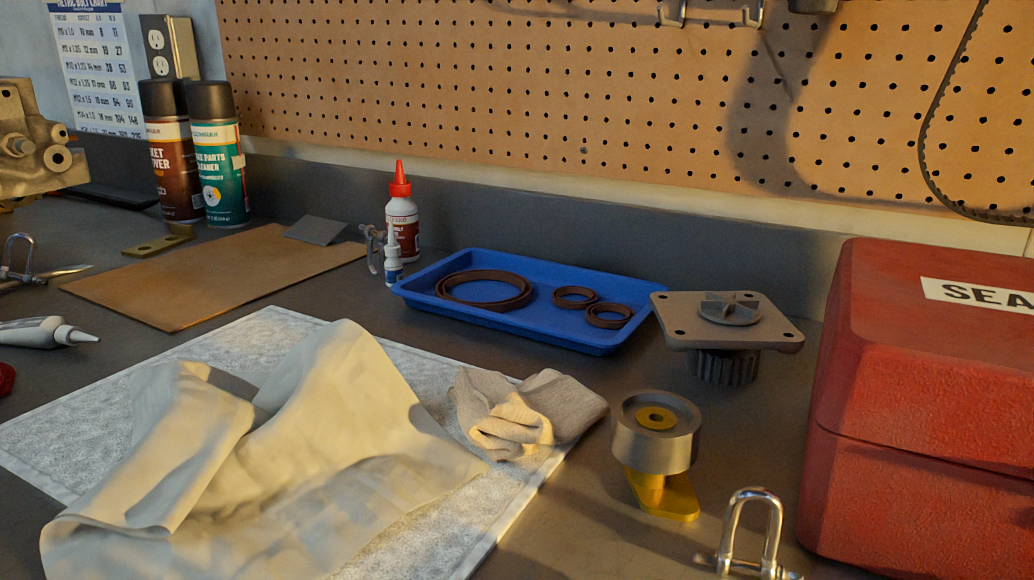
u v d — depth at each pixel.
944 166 0.611
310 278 0.819
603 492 0.452
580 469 0.475
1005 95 0.572
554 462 0.476
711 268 0.748
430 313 0.725
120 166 1.219
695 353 0.593
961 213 0.549
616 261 0.802
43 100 1.308
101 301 0.741
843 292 0.414
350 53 0.888
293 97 0.962
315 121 0.957
